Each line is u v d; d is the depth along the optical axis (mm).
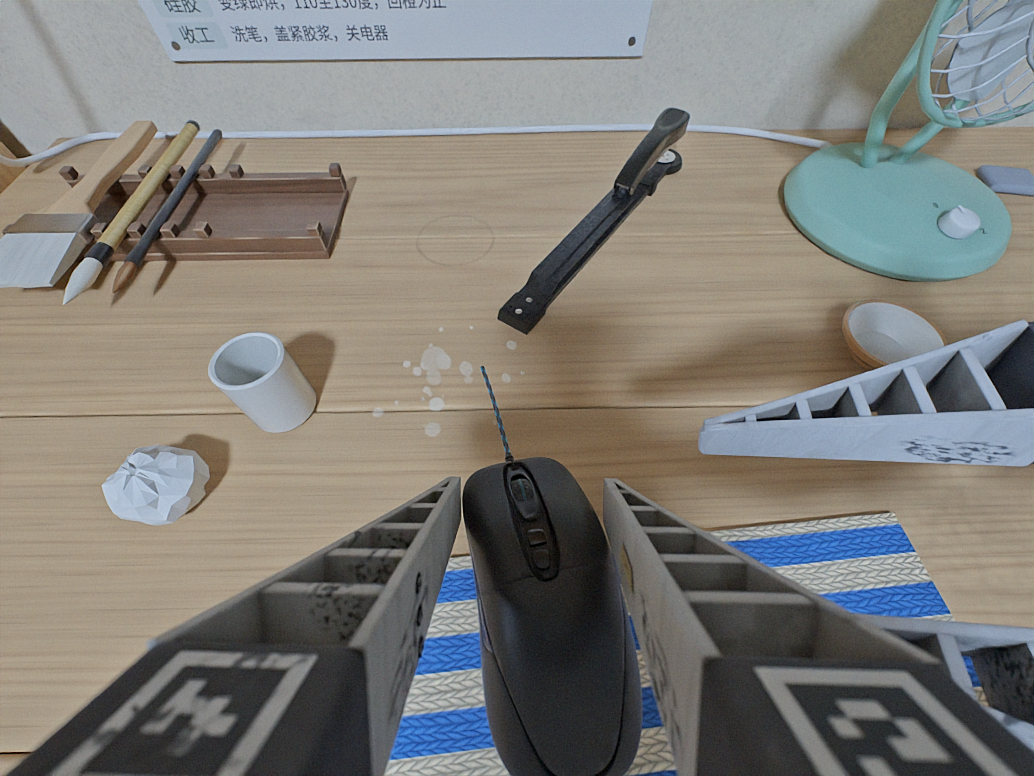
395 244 362
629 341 306
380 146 442
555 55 402
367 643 60
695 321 316
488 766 181
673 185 405
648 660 84
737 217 379
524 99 437
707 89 432
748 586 83
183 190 358
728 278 339
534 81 424
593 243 338
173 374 292
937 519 239
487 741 185
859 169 364
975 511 241
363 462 258
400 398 281
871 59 413
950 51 408
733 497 246
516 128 450
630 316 319
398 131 448
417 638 86
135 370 294
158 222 334
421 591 89
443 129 449
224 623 68
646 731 187
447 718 190
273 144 445
